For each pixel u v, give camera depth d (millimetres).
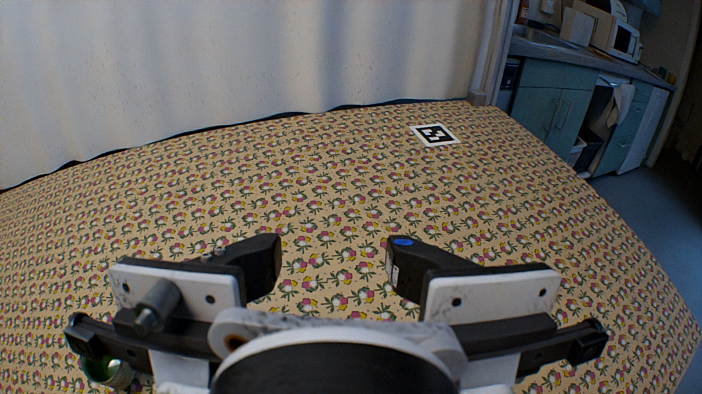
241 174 530
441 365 55
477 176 558
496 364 72
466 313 82
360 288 376
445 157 597
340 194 502
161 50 501
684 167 2380
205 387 60
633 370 258
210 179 516
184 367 65
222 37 533
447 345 58
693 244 1412
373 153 593
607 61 1117
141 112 553
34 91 389
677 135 2522
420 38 688
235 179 519
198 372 65
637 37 1239
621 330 311
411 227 456
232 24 524
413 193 513
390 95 767
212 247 407
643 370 253
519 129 719
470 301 81
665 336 282
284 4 546
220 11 497
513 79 1000
